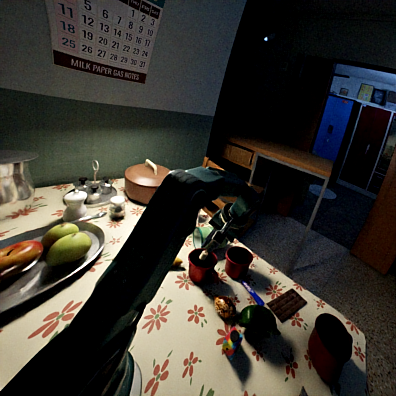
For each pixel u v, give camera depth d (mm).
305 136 2361
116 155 873
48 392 176
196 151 1294
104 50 695
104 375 194
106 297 198
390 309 1338
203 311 430
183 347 356
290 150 1754
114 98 789
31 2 561
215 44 1128
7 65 562
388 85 4411
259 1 2375
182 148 1198
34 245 423
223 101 3312
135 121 908
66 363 184
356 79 4892
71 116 681
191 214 268
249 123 2965
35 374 183
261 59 2842
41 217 555
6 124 590
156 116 996
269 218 2396
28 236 488
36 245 425
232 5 1103
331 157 4652
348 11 2028
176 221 245
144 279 208
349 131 4643
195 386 321
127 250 227
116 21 693
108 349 194
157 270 223
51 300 387
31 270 428
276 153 1496
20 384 181
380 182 3971
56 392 175
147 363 331
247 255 621
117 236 564
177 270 528
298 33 2477
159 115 1009
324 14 2249
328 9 2131
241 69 3077
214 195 298
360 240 1943
